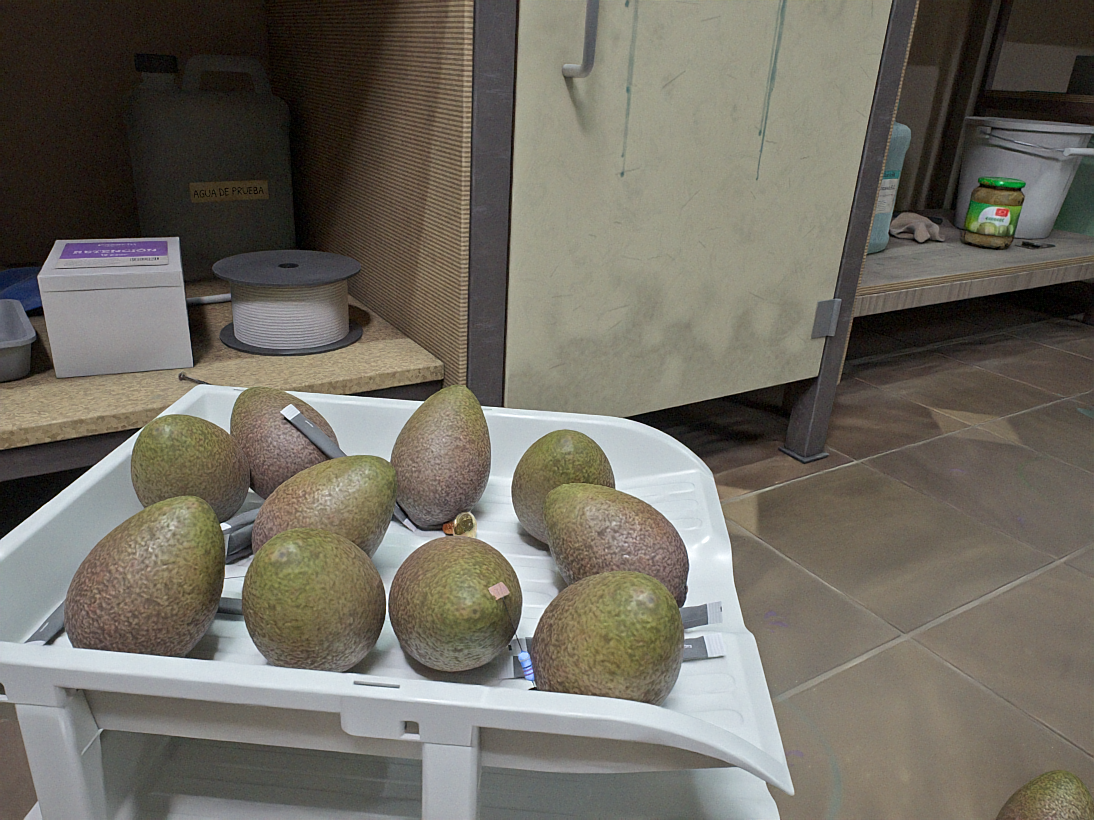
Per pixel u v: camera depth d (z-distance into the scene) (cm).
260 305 82.6
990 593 90.2
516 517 54.0
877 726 70.4
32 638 39.8
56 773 34.8
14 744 63.6
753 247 96.7
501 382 84.3
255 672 32.7
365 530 42.7
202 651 40.4
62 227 115.3
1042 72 224.3
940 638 82.1
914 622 84.3
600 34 76.1
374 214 93.7
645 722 31.6
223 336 86.8
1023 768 67.0
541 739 34.1
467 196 75.0
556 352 86.8
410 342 89.3
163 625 36.0
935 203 215.5
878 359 163.3
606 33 76.4
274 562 34.3
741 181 91.9
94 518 46.1
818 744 68.2
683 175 87.3
